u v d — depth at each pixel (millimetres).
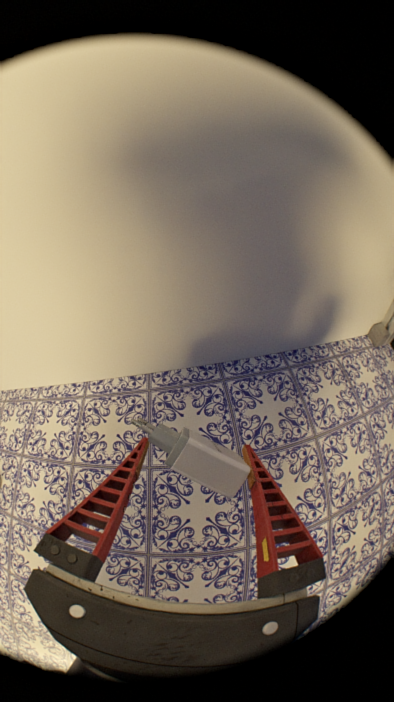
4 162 70
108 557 141
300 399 195
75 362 286
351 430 131
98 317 213
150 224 130
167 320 214
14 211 110
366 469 85
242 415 215
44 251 146
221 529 136
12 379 343
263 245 130
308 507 108
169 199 111
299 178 67
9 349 264
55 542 50
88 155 81
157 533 153
